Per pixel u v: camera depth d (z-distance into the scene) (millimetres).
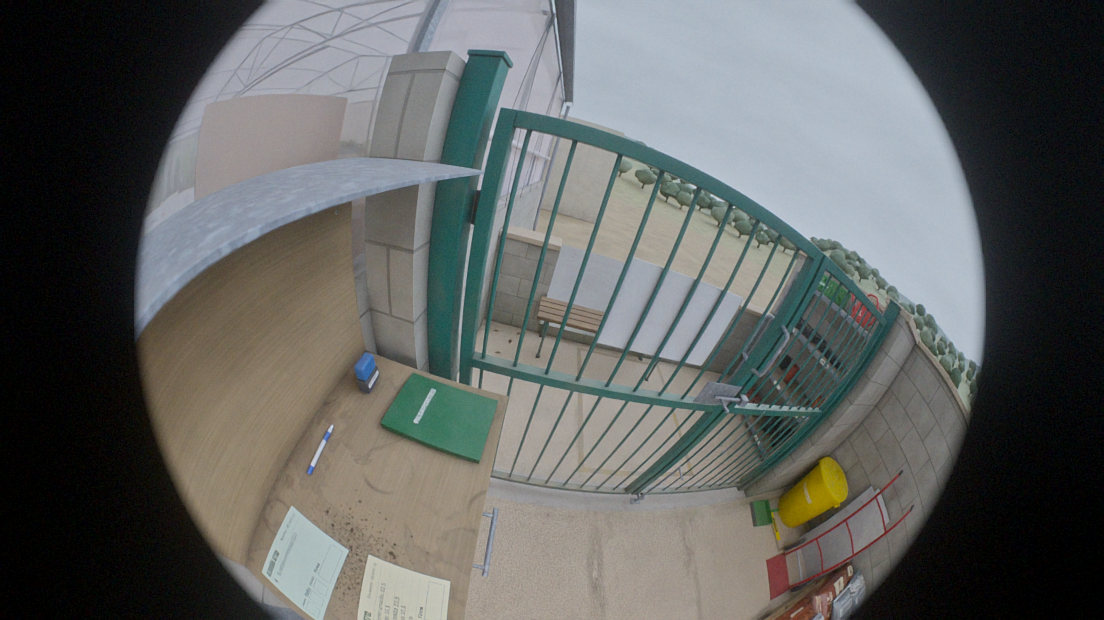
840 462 1084
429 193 514
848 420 957
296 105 205
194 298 83
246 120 108
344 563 176
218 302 134
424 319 698
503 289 2473
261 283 224
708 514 1294
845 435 1094
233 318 168
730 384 876
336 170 211
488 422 545
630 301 716
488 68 395
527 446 1584
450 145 485
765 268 626
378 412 478
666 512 1309
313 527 196
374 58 318
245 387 189
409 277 562
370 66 325
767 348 752
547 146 4071
